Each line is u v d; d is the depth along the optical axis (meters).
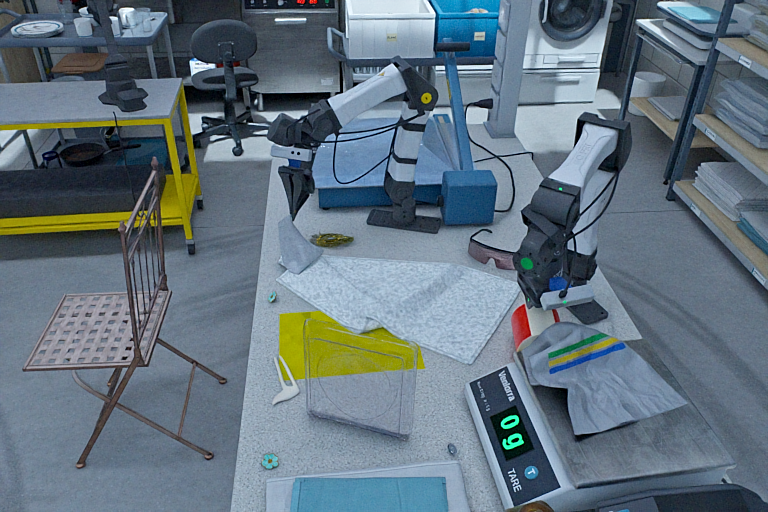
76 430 2.303
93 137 4.235
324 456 1.138
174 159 2.917
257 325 1.423
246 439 1.167
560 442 1.049
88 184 3.135
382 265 1.609
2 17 4.240
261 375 1.298
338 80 4.611
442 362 1.336
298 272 1.553
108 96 2.927
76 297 2.215
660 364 1.200
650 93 4.642
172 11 4.401
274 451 1.146
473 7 3.595
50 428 2.309
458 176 1.726
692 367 2.606
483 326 1.424
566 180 1.156
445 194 1.723
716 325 2.822
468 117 4.697
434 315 1.453
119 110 2.829
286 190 1.522
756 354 2.674
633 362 1.195
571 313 1.472
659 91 4.655
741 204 3.255
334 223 1.777
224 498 2.085
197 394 2.452
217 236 3.354
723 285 3.063
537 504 0.909
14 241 3.291
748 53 2.993
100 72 4.018
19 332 2.726
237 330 2.754
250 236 3.358
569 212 1.131
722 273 3.142
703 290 3.028
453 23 3.235
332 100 1.534
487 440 1.125
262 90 4.604
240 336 2.723
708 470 1.016
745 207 3.265
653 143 4.369
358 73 4.731
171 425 2.328
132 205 3.107
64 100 2.916
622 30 5.356
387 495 1.041
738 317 2.869
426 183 1.794
